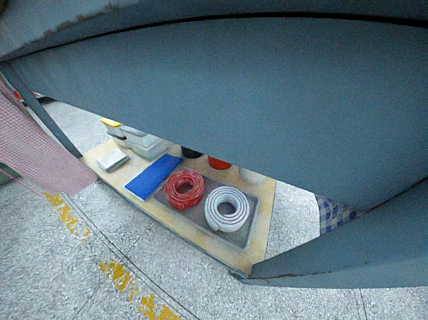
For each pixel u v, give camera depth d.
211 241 0.394
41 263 0.440
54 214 0.605
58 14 0.068
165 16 0.066
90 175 0.539
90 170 0.549
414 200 0.062
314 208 0.718
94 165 0.629
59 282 0.405
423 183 0.060
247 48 0.066
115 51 0.108
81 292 0.395
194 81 0.092
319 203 0.328
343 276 0.097
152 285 0.436
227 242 0.369
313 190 0.101
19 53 0.191
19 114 0.314
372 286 0.086
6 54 0.190
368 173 0.073
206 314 0.385
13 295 0.352
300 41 0.054
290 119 0.078
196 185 0.502
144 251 0.523
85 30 0.087
